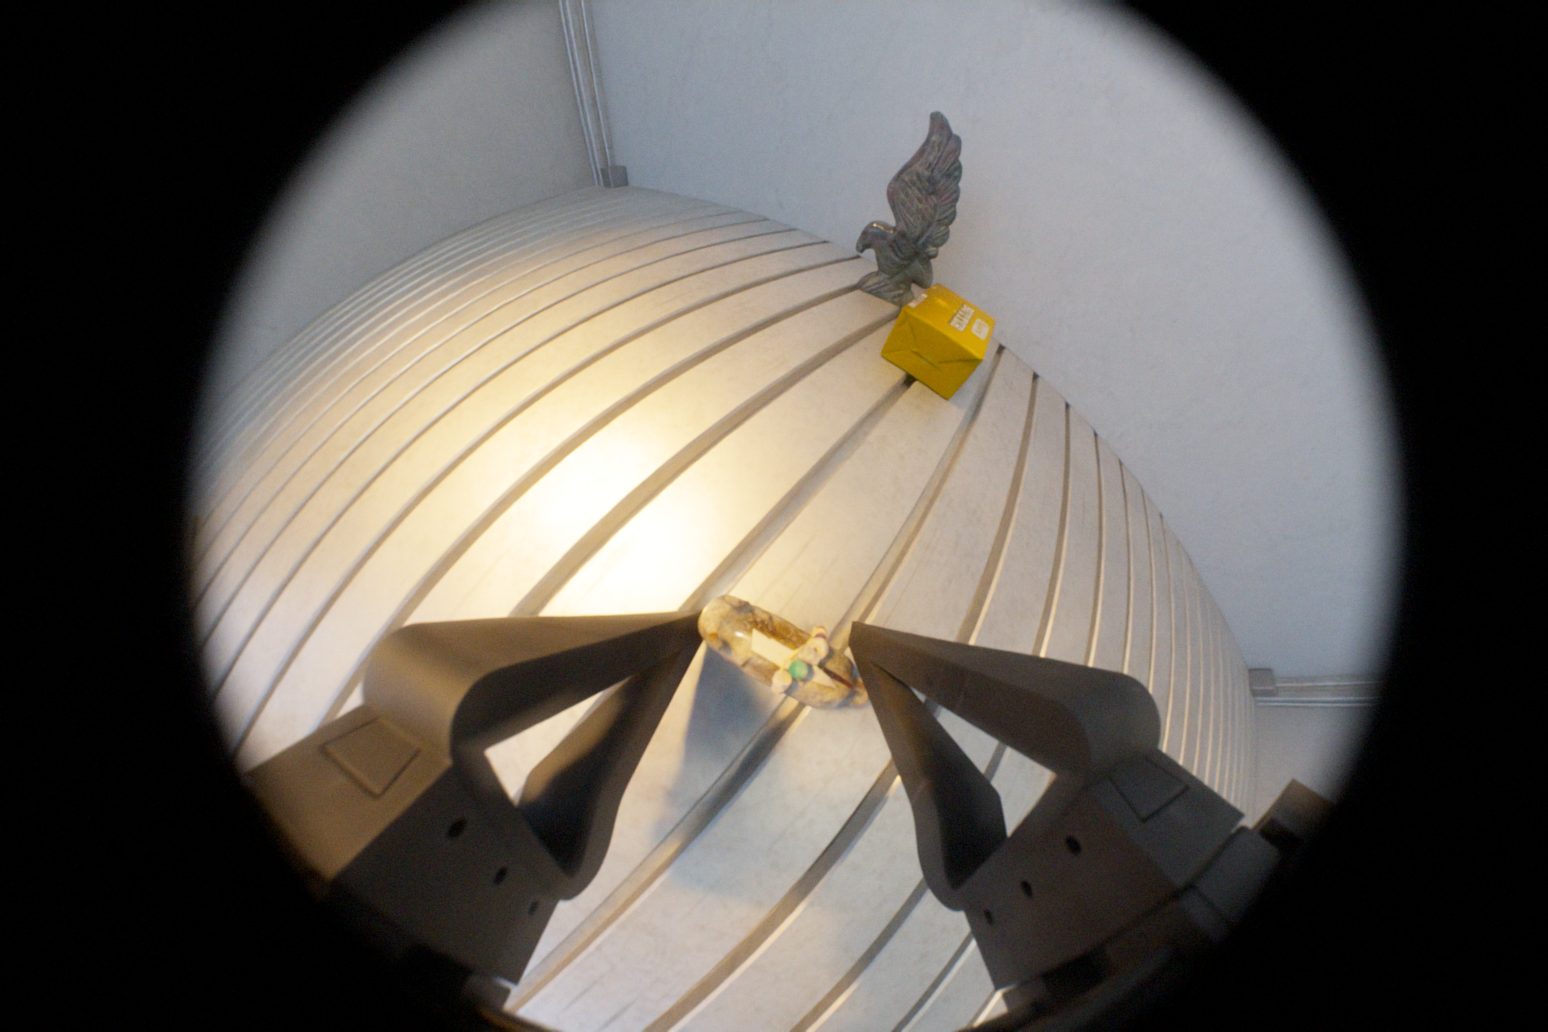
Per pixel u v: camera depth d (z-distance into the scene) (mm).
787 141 187
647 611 93
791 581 107
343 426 79
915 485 136
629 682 58
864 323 191
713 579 107
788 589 106
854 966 51
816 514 120
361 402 88
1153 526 194
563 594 88
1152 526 194
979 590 132
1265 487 106
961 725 95
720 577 114
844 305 197
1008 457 164
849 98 130
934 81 93
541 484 101
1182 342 118
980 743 93
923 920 58
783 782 78
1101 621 130
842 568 113
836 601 107
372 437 84
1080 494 172
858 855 70
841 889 63
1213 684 136
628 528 102
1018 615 120
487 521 93
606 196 277
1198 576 195
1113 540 163
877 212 214
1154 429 177
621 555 98
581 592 90
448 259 166
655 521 106
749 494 117
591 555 106
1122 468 219
